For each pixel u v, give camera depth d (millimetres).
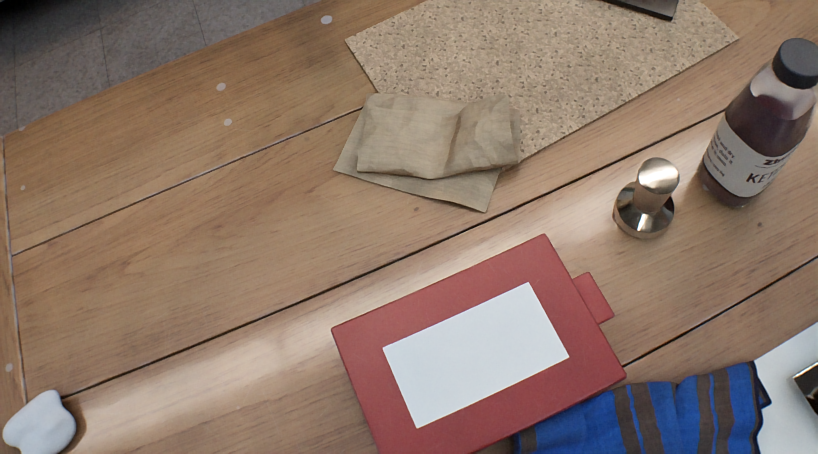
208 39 1869
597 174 666
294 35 812
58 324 639
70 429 567
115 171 734
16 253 691
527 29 771
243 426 569
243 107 761
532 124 701
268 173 710
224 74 792
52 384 605
